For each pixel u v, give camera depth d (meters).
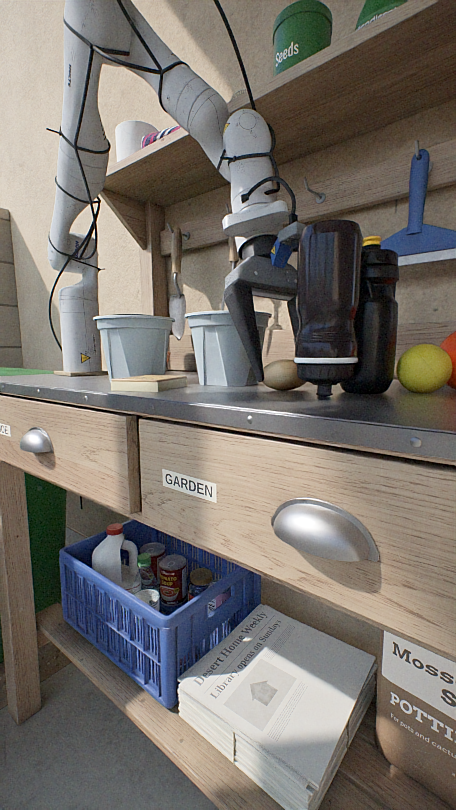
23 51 1.617
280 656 0.798
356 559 0.311
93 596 0.891
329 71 0.627
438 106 0.722
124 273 1.369
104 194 1.059
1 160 1.861
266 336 0.980
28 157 1.697
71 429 0.615
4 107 1.778
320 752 0.611
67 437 0.627
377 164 0.769
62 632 0.978
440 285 0.751
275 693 0.713
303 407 0.383
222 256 1.081
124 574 0.998
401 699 0.639
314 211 0.862
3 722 0.998
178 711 0.763
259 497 0.387
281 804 0.607
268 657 0.795
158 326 0.685
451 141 0.689
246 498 0.398
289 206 0.899
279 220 0.529
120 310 1.409
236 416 0.386
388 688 0.654
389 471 0.302
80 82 0.655
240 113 0.567
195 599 0.786
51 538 1.216
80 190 0.782
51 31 1.474
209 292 1.127
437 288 0.754
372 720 0.745
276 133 0.797
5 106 1.771
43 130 1.594
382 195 0.769
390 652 0.645
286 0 0.884
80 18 0.599
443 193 0.731
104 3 0.589
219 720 0.676
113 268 1.406
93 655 0.903
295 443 0.359
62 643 0.942
